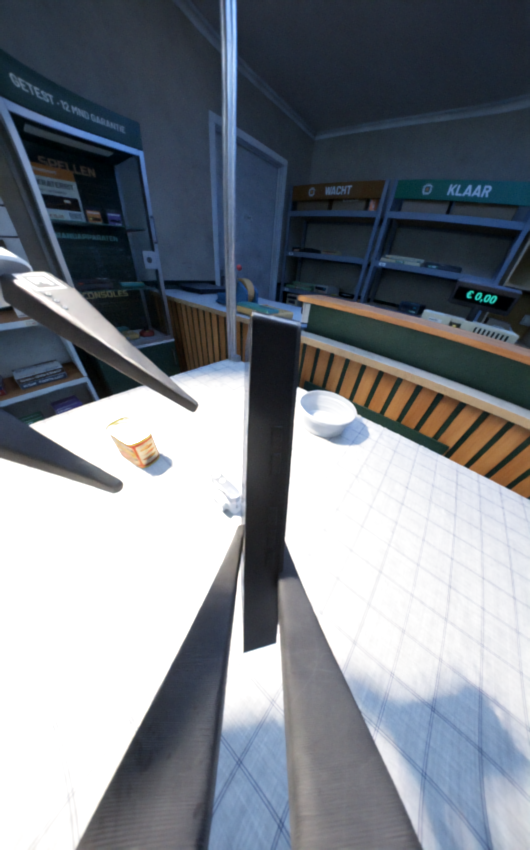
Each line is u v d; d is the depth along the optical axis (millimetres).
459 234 1621
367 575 325
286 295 2791
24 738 164
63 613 242
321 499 430
